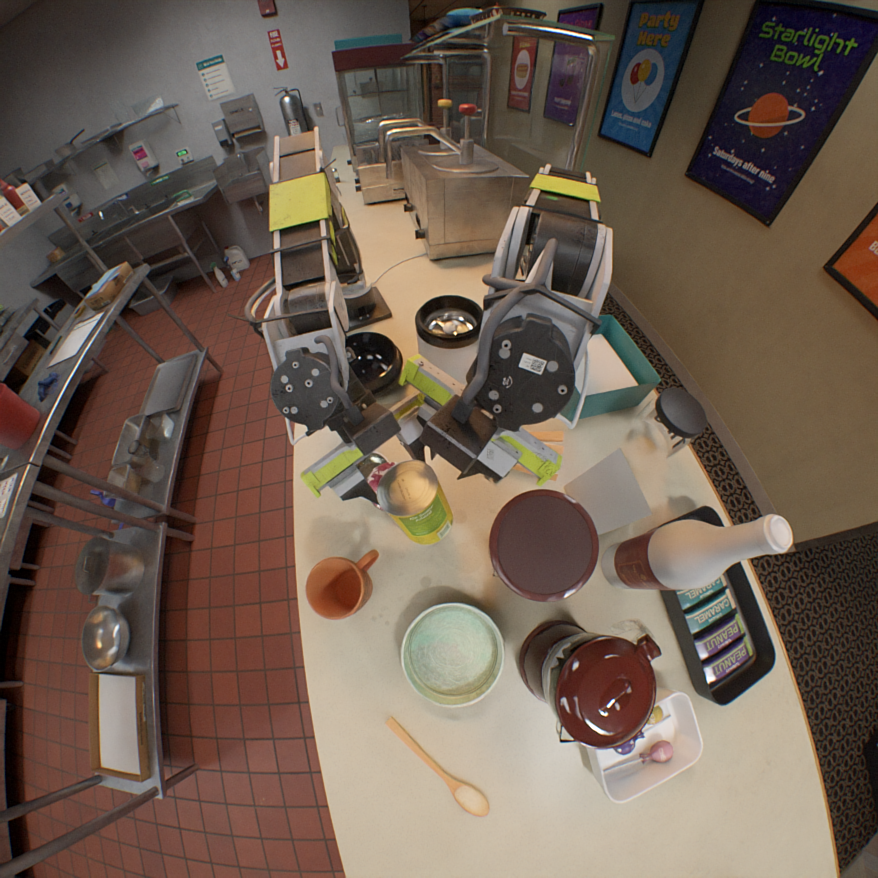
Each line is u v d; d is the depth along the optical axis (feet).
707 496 1.510
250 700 3.091
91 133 3.968
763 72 1.868
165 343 6.971
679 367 5.666
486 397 0.585
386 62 3.194
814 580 3.370
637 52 3.423
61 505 4.466
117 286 3.201
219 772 2.511
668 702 0.987
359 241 3.111
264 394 5.779
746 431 4.317
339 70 3.154
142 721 2.176
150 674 2.536
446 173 2.161
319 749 0.971
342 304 0.962
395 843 0.755
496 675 1.074
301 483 1.641
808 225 2.391
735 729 0.863
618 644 0.782
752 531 0.608
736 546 0.653
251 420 5.457
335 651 1.205
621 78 4.092
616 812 0.767
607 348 1.931
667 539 0.904
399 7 4.068
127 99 3.810
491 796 0.865
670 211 4.638
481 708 1.072
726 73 2.340
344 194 4.120
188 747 2.629
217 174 5.868
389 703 1.090
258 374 6.079
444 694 1.085
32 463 1.807
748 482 4.376
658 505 1.506
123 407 5.831
